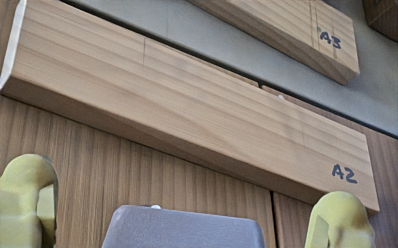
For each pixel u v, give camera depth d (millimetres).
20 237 193
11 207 212
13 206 212
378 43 603
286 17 499
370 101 542
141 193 358
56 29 358
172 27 446
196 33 457
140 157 370
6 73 331
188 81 397
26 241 192
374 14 603
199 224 132
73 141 350
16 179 225
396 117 553
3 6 371
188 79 398
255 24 483
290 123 433
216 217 136
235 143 393
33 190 222
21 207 212
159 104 373
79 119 355
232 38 478
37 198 217
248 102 420
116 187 350
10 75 326
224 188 395
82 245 320
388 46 611
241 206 396
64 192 330
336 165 438
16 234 194
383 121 538
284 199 421
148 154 375
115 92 359
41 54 343
